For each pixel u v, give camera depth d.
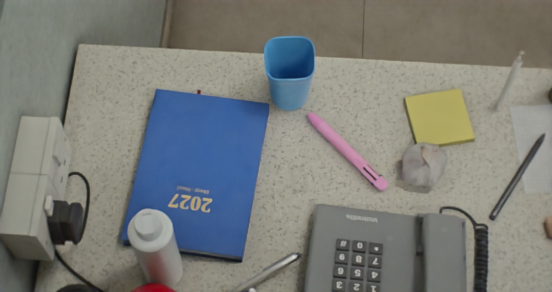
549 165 1.267
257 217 1.241
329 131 1.276
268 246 1.224
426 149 1.199
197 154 1.256
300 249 1.221
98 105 1.314
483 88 1.318
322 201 1.249
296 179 1.263
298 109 1.307
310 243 1.191
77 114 1.308
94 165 1.275
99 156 1.281
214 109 1.284
